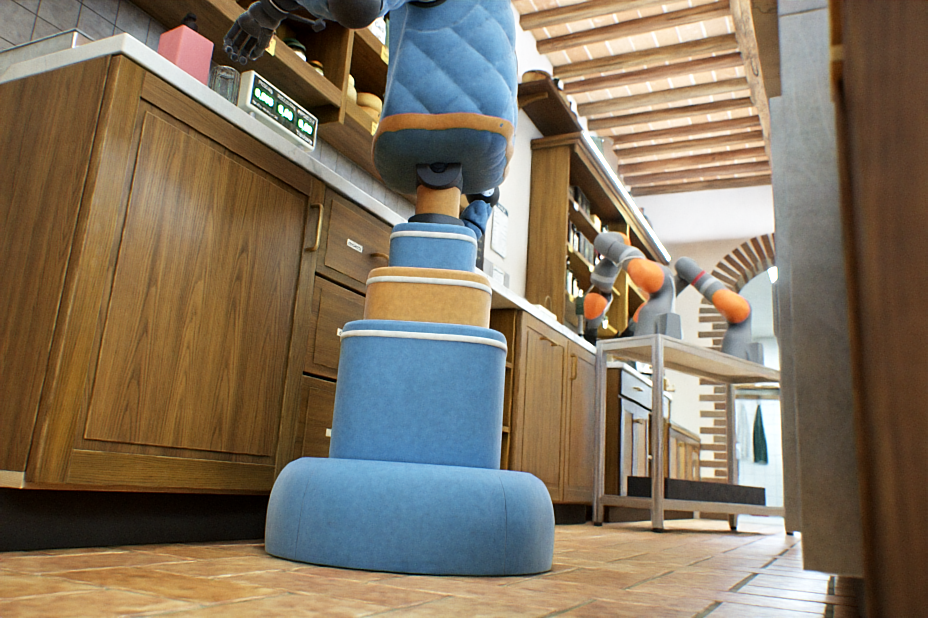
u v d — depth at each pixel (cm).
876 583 48.3
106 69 134.1
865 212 28.0
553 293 463.2
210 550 140.9
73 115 134.9
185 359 143.7
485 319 154.9
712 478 665.8
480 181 176.9
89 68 136.4
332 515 129.4
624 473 430.3
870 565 48.6
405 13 166.3
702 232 725.3
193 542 154.1
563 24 495.1
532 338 312.3
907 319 26.5
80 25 194.1
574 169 520.8
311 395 178.1
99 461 125.8
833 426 62.9
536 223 480.5
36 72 143.8
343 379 147.3
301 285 176.4
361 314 198.8
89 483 124.0
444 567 126.1
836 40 52.5
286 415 169.3
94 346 126.6
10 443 119.9
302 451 174.3
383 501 128.0
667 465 545.5
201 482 145.8
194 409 145.2
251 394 159.6
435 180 165.2
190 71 153.5
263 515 173.7
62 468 119.8
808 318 65.9
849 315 53.0
